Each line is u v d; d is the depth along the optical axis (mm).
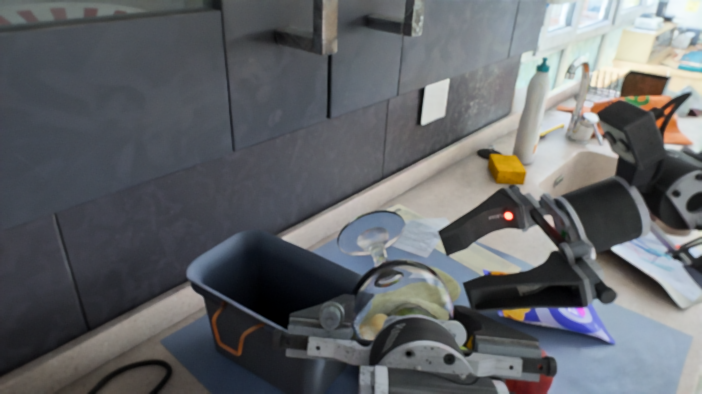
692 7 3698
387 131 988
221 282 645
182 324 710
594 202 396
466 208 1040
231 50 263
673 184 383
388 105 959
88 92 215
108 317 643
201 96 259
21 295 547
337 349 304
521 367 301
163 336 688
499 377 310
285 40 276
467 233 463
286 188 818
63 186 221
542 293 380
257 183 763
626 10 3044
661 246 923
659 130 381
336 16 259
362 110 901
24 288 546
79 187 227
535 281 361
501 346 309
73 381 614
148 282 672
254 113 290
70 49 204
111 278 626
